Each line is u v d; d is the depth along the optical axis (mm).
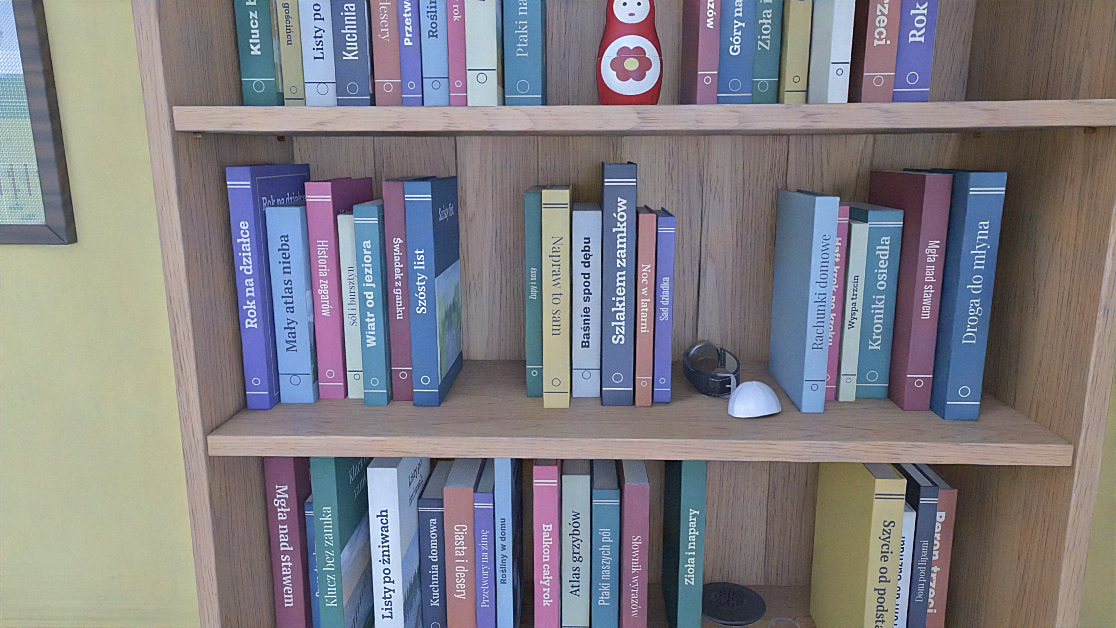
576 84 894
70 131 934
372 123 648
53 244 945
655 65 711
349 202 824
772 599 981
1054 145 719
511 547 816
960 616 893
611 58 708
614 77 709
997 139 816
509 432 715
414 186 742
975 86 862
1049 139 726
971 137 870
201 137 690
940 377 752
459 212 929
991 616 826
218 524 740
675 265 933
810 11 726
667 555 940
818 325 748
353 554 849
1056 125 631
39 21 897
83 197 950
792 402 798
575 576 857
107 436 1014
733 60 722
